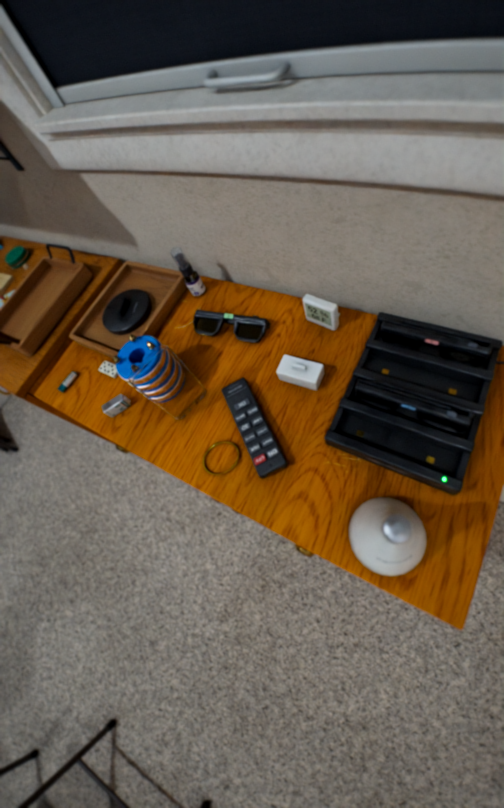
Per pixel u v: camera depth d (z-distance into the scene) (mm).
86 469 1544
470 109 263
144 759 1002
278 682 1014
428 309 524
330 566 1123
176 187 546
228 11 321
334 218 459
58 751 1065
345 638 1022
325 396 526
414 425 440
